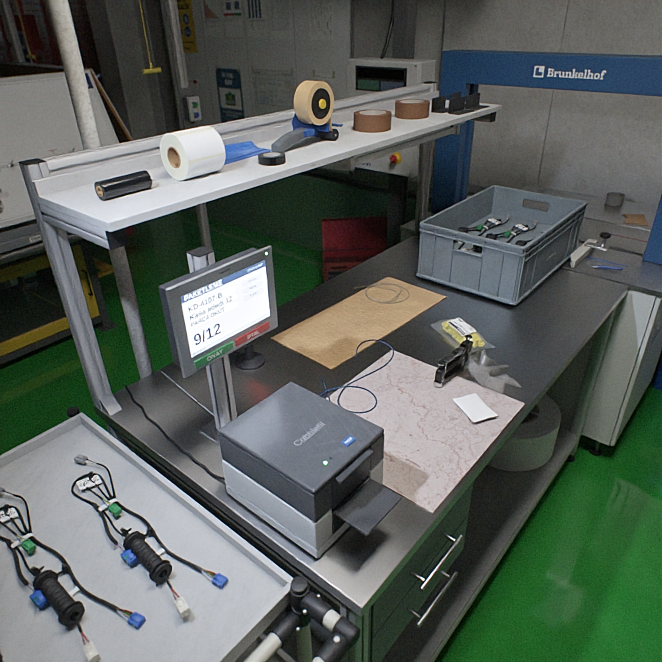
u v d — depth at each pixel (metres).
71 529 1.097
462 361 1.508
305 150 1.438
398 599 1.151
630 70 1.942
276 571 0.978
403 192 2.992
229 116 4.470
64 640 0.904
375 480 1.107
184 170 1.179
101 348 3.289
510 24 2.992
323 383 1.501
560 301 1.891
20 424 2.695
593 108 2.897
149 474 1.203
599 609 1.817
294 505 0.991
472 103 1.970
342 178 4.197
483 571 1.768
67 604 0.916
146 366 1.551
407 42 2.628
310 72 3.770
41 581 0.954
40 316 3.434
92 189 1.161
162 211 1.054
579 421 2.289
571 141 3.033
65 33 1.123
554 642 1.726
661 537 2.055
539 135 3.130
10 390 2.940
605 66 1.986
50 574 0.965
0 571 1.018
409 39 2.633
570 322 1.766
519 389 1.465
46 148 2.596
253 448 1.022
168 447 1.298
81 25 5.604
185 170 1.177
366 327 1.757
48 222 1.148
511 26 2.993
